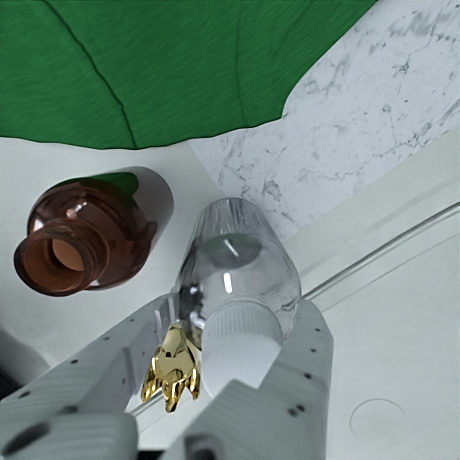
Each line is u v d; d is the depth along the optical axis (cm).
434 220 22.1
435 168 20.9
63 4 16.2
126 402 8.3
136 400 25.4
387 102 19.2
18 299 22.0
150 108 18.2
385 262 22.6
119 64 17.4
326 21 17.3
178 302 11.6
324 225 21.7
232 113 18.5
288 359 7.3
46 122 18.2
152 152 19.3
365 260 22.9
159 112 18.3
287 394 6.3
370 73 18.6
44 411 6.1
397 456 29.2
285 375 6.8
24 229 20.4
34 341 23.2
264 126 19.1
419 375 26.6
